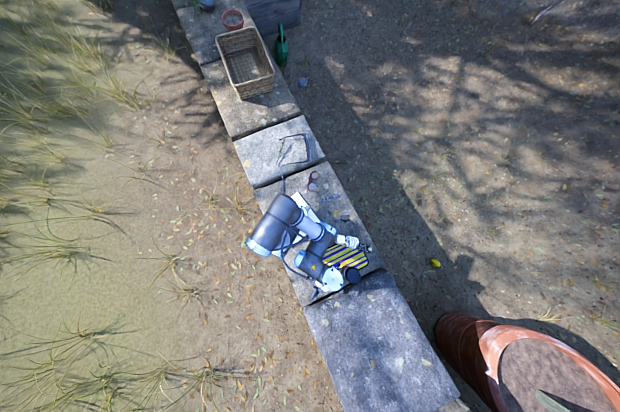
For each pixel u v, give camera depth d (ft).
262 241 1.573
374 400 2.500
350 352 2.612
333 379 2.539
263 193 3.150
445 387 2.555
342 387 2.521
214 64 3.801
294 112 3.558
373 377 2.553
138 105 6.122
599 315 4.824
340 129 6.134
